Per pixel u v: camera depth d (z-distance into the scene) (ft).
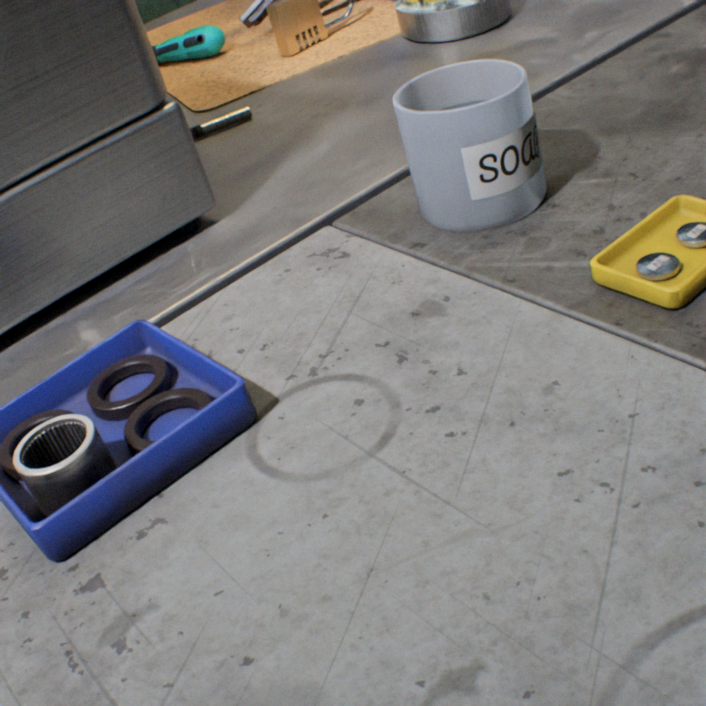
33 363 1.654
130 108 1.707
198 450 1.280
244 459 1.274
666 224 1.451
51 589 1.160
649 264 1.352
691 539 0.960
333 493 1.173
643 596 0.920
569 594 0.949
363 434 1.251
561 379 1.233
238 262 1.754
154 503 1.248
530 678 0.880
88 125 1.668
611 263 1.397
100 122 1.680
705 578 0.915
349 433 1.261
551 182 1.688
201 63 2.972
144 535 1.200
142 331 1.531
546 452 1.130
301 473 1.220
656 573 0.938
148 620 1.075
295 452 1.258
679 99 1.845
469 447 1.175
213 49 2.943
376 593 1.022
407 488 1.145
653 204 1.534
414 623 0.974
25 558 1.222
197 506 1.220
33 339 1.729
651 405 1.145
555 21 2.439
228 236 1.858
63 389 1.473
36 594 1.159
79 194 1.703
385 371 1.353
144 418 1.366
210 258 1.799
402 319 1.450
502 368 1.286
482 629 0.944
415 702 0.893
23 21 1.527
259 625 1.027
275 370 1.429
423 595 1.002
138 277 1.818
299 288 1.613
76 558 1.197
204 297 1.714
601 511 1.029
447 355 1.344
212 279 1.726
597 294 1.367
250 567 1.105
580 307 1.352
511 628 0.935
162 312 1.677
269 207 1.918
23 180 1.641
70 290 1.760
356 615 1.004
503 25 2.515
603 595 0.936
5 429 1.427
